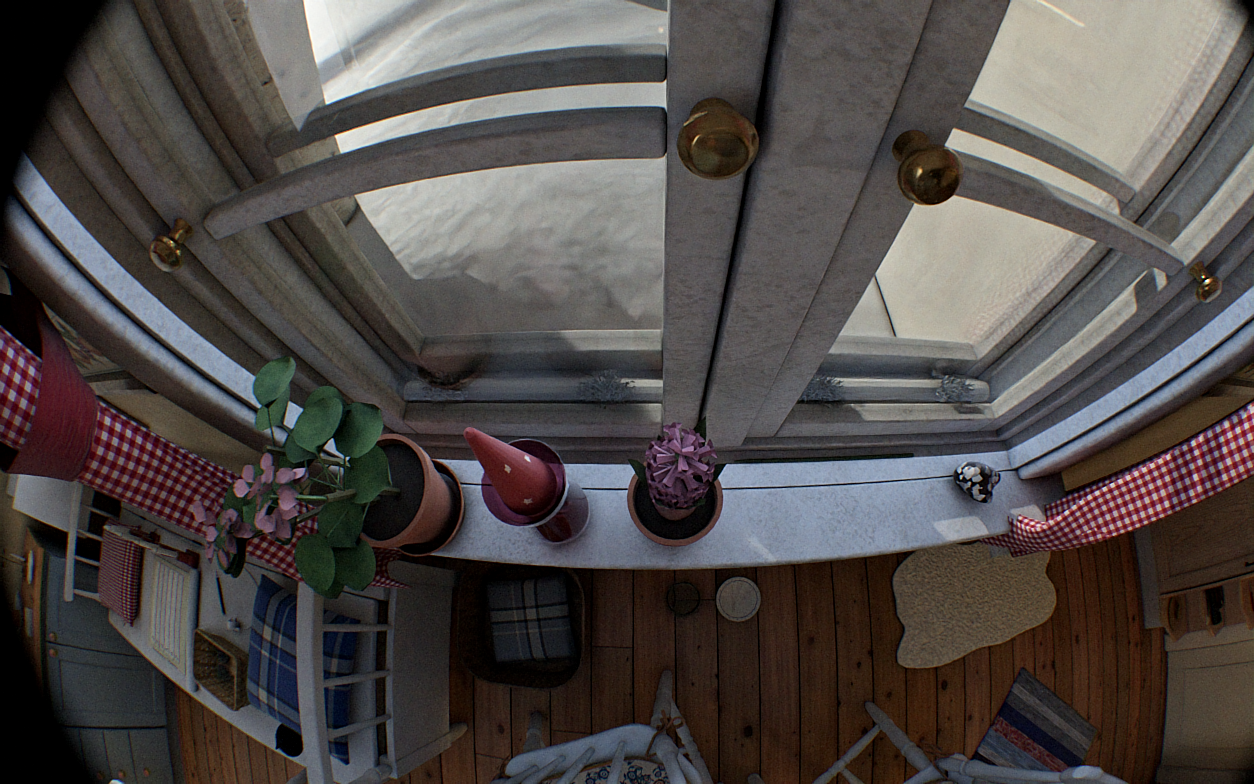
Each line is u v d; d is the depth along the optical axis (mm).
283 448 264
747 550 491
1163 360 261
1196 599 812
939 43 116
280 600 626
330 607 713
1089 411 383
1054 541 416
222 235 178
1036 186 180
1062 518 399
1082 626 1067
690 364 370
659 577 1224
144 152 93
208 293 208
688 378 393
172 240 142
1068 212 183
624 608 1179
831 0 103
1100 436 368
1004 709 964
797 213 203
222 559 184
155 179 112
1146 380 288
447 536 479
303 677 447
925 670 1071
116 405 288
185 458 222
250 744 755
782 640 1140
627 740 665
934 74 130
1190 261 177
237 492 173
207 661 543
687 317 308
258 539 303
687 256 251
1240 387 240
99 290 107
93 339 122
